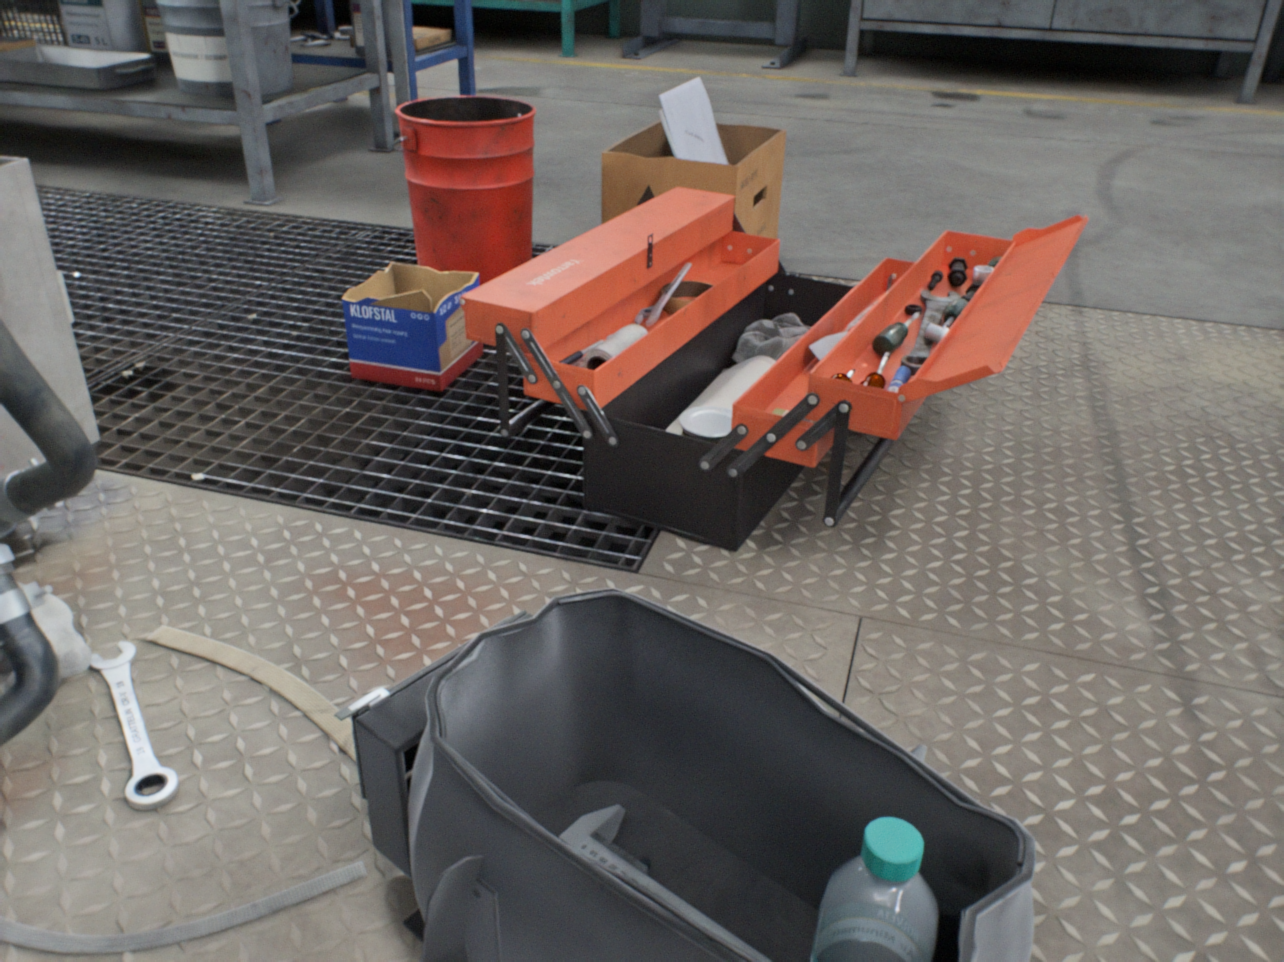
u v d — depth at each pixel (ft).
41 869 2.734
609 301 4.528
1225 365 5.731
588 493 4.266
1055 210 8.301
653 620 2.602
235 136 9.924
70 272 6.696
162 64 9.306
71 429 2.220
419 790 2.372
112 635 3.559
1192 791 3.042
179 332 5.820
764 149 6.409
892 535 4.190
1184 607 3.810
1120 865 2.816
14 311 3.665
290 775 3.032
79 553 3.972
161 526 4.143
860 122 11.065
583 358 4.443
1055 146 10.270
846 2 15.172
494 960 2.206
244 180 8.579
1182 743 3.218
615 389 4.176
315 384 5.339
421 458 4.767
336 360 5.540
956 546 4.135
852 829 2.483
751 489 4.023
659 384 4.684
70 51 8.835
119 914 2.615
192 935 2.563
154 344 5.688
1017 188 8.861
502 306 4.051
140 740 3.097
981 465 4.707
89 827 2.855
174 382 5.273
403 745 2.446
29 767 3.030
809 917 2.601
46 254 3.755
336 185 8.505
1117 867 2.810
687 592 3.837
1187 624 3.721
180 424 4.879
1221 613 3.793
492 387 5.336
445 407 5.211
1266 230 7.944
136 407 5.084
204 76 8.031
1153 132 10.931
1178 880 2.769
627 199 6.269
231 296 6.323
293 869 2.750
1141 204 8.506
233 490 4.514
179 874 2.729
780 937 2.551
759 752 2.601
